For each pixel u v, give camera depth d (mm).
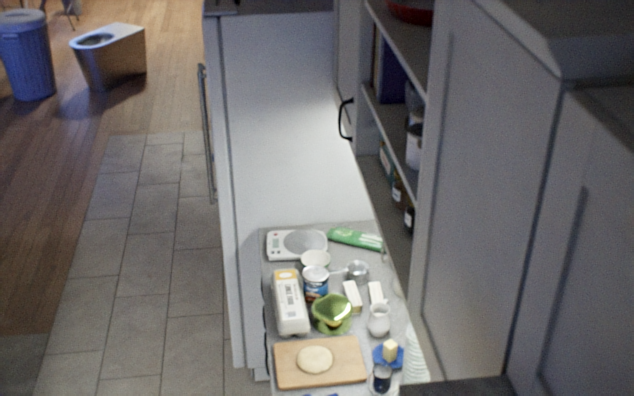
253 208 2684
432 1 1722
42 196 4639
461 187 1068
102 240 4198
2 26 5588
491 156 930
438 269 1232
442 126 1141
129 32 6161
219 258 4032
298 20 2301
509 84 832
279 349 2107
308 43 2348
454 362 1170
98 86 6100
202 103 2911
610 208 619
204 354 3370
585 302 693
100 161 5047
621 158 595
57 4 8463
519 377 861
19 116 5721
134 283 3843
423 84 1289
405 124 1602
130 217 4413
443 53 1089
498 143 901
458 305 1125
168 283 3840
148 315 3615
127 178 4833
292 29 2315
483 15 903
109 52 5980
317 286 2250
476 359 1051
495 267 943
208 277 3882
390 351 2043
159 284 3833
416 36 1520
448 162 1128
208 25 2275
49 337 3482
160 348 3408
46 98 6030
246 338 3051
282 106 2464
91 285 3831
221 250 4099
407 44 1477
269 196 2663
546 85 731
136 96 6049
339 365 2048
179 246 4137
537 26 702
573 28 695
